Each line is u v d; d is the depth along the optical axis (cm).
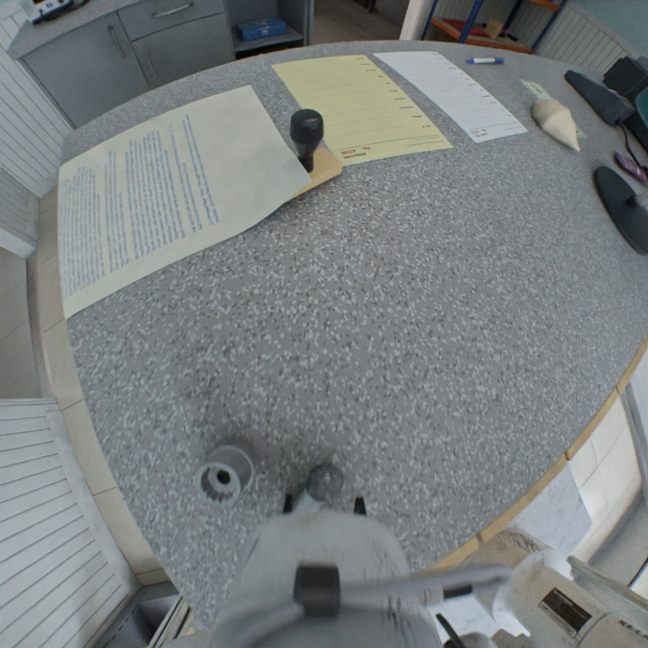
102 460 94.1
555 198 24.2
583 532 27.1
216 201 20.5
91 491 89.5
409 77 27.1
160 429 16.3
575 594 13.5
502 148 25.2
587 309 21.0
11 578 36.5
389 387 18.1
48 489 68.7
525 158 25.3
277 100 24.1
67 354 103.5
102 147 21.6
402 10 173.1
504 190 23.4
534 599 15.8
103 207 19.9
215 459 12.5
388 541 8.9
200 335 18.0
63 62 54.2
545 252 22.0
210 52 85.0
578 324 20.5
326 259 19.9
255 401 17.3
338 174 21.9
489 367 18.9
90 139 22.0
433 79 27.6
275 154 21.5
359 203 21.3
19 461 62.2
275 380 17.7
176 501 15.2
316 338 18.5
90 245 18.9
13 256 112.2
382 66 27.5
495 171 24.0
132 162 21.2
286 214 20.6
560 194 24.6
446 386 18.3
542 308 20.5
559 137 26.8
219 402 17.1
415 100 25.8
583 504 28.3
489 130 25.8
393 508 16.1
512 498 16.5
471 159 24.0
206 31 74.6
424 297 19.8
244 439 16.7
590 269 22.3
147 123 22.6
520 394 18.5
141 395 16.7
